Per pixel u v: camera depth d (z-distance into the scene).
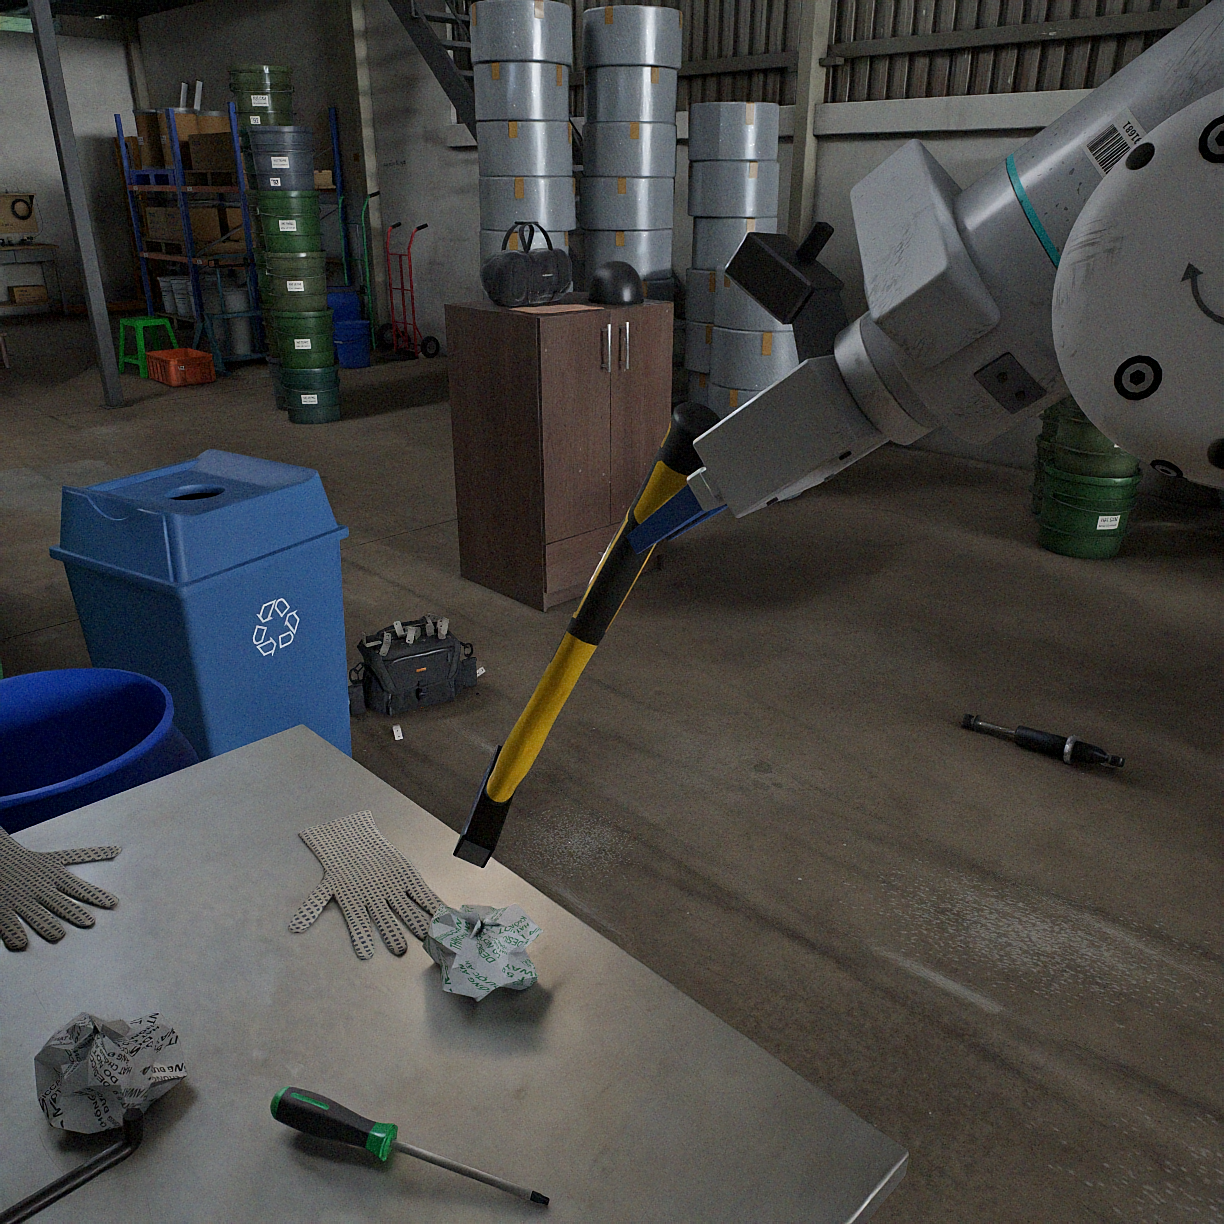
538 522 3.771
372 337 9.754
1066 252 0.270
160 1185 0.805
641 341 3.831
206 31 10.988
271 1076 0.903
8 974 1.018
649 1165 0.822
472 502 4.039
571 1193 0.800
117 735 1.755
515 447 3.746
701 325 5.540
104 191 12.569
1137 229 0.254
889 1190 0.824
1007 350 0.403
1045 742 2.914
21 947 1.053
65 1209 0.786
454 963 0.978
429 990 0.999
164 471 2.642
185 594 2.248
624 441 3.919
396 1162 0.824
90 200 12.490
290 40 9.904
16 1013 0.970
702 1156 0.830
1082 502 4.377
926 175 0.411
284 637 2.554
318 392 6.797
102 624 2.507
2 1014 0.969
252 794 1.316
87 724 1.740
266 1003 0.983
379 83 9.099
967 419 0.430
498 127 5.035
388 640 3.077
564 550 3.857
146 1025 0.893
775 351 4.938
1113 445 4.259
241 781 1.344
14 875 1.152
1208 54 0.346
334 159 9.813
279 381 7.184
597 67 5.134
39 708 1.686
